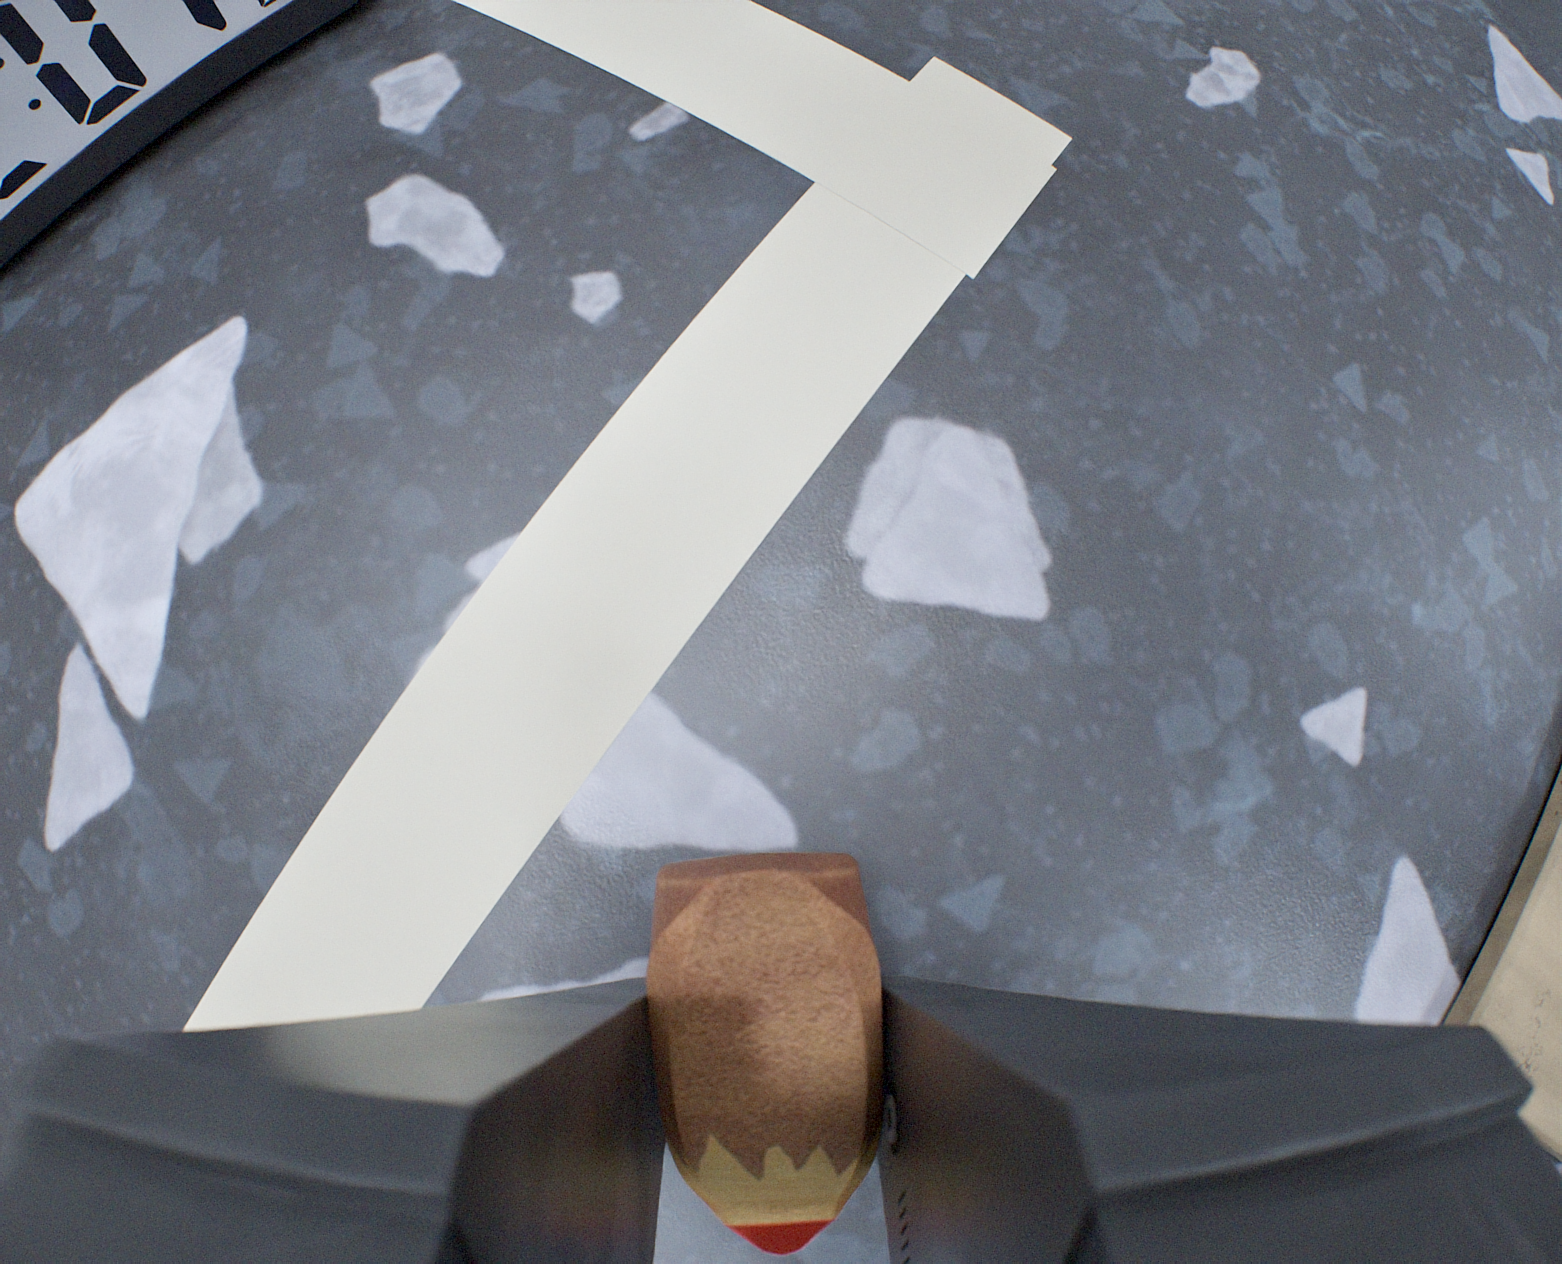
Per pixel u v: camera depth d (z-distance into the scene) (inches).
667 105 6.03
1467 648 5.54
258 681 5.37
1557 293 6.05
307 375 5.68
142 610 5.42
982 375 5.74
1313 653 5.51
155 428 5.61
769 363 5.72
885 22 6.20
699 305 5.78
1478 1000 4.89
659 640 5.45
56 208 5.60
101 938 5.08
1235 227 5.99
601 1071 2.63
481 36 6.14
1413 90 6.32
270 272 5.80
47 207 5.53
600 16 6.15
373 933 5.15
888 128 6.01
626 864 5.26
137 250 5.84
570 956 5.17
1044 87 6.13
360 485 5.57
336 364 5.69
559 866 5.25
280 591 5.46
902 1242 3.15
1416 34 6.46
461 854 5.23
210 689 5.35
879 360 5.74
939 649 5.47
